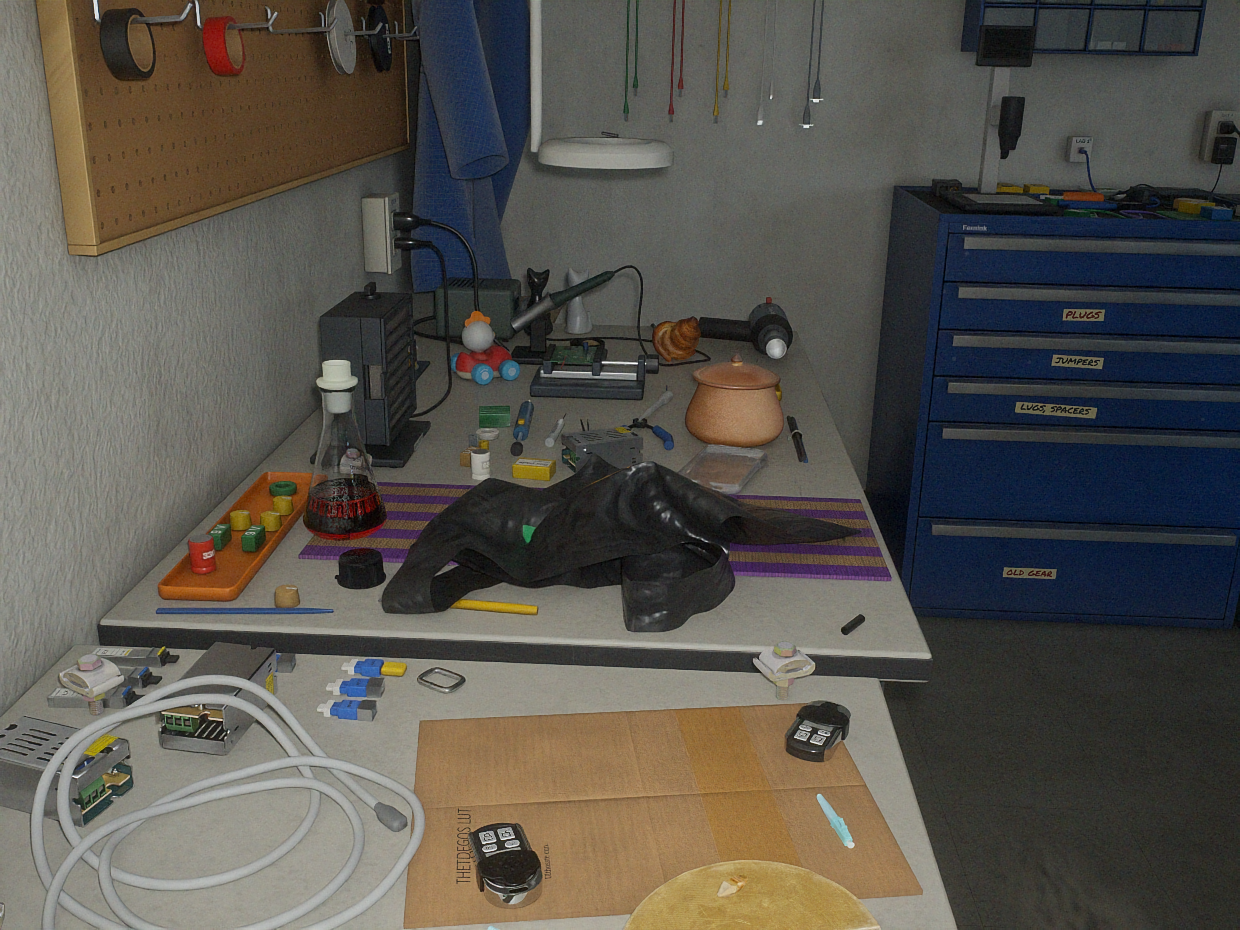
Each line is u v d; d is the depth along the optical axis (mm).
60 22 872
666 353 1862
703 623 1010
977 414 2566
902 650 971
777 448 1465
